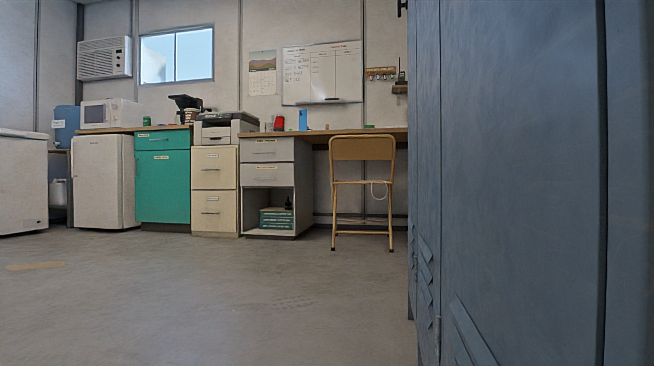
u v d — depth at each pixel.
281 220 2.344
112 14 3.160
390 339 0.847
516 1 0.162
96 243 2.063
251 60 2.827
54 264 1.550
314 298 1.141
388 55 2.570
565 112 0.119
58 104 3.035
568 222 0.117
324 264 1.587
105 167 2.426
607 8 0.095
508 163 0.176
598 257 0.100
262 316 0.992
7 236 2.269
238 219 2.266
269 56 2.789
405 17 2.539
